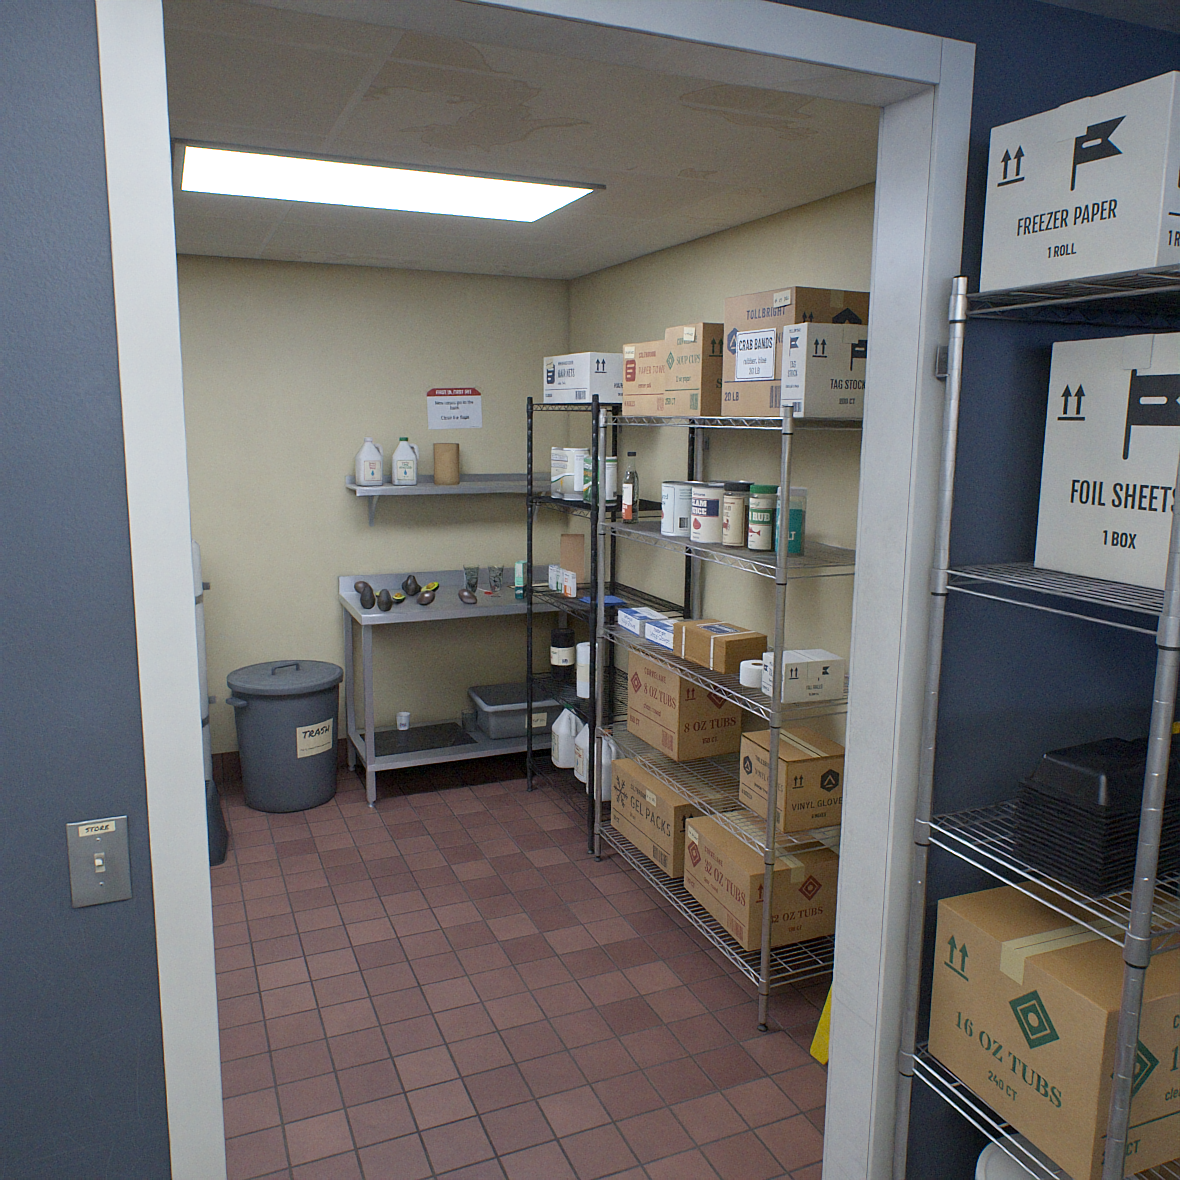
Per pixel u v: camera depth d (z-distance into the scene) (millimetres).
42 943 1243
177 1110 1332
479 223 3578
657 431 4232
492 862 3913
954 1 1568
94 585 1205
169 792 1265
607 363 3952
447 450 4729
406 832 4186
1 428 1141
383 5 1286
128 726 1245
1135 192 1328
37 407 1152
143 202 1153
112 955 1279
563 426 5149
